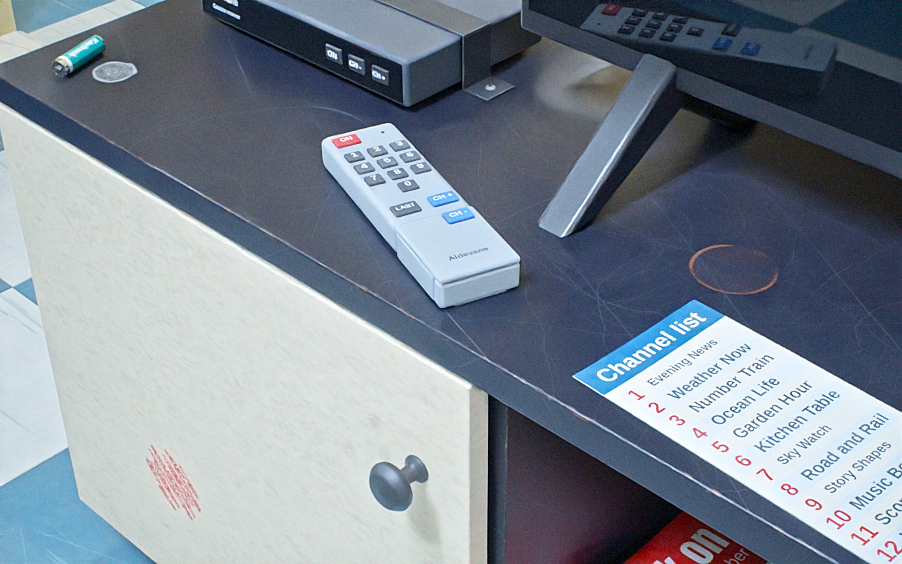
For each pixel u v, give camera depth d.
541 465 0.938
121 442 1.269
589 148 0.950
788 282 0.892
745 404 0.798
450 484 0.919
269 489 1.103
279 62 1.140
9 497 1.500
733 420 0.788
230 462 1.131
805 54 0.869
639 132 0.944
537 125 1.053
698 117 1.059
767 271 0.901
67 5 2.466
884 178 0.988
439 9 1.106
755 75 0.902
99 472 1.336
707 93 0.936
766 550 0.735
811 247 0.922
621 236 0.935
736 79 0.914
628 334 0.852
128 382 1.203
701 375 0.819
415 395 0.903
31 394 1.634
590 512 1.016
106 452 1.303
